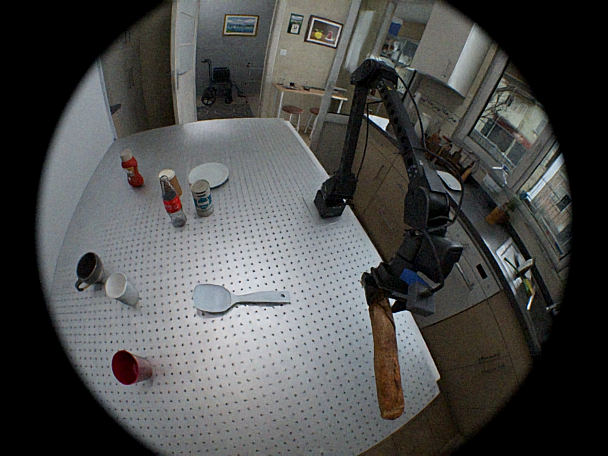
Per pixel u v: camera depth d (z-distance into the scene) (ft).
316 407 1.233
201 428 0.901
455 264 2.941
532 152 2.065
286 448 0.942
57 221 1.243
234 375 1.286
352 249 2.361
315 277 2.031
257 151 3.255
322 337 1.654
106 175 2.209
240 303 1.695
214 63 9.369
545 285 2.035
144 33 3.182
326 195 2.314
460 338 2.911
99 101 1.900
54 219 1.182
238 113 9.916
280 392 1.276
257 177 2.814
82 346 0.870
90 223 1.660
